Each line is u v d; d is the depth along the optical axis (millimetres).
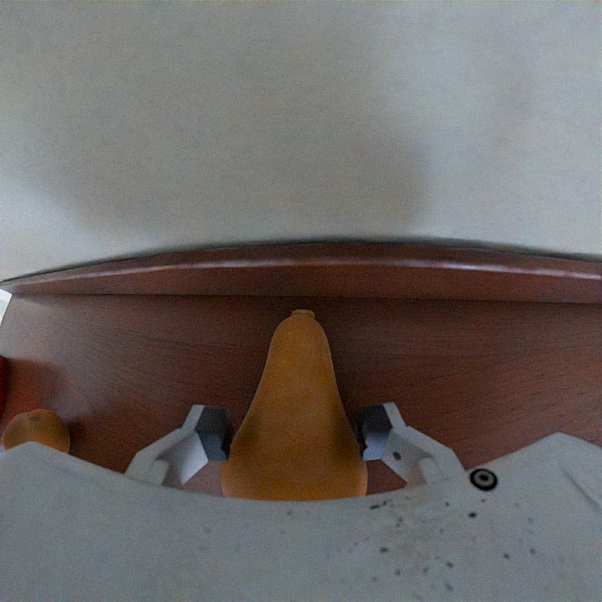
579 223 76
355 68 51
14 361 236
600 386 92
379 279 134
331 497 69
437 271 117
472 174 78
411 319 149
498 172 72
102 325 204
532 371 114
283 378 109
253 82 58
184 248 161
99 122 63
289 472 73
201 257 143
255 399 110
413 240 128
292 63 51
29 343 238
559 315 120
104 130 67
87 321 213
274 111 69
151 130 72
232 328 172
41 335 234
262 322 169
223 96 62
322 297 167
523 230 96
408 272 123
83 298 231
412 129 67
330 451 81
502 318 134
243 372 158
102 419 163
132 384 171
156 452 61
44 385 197
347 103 63
